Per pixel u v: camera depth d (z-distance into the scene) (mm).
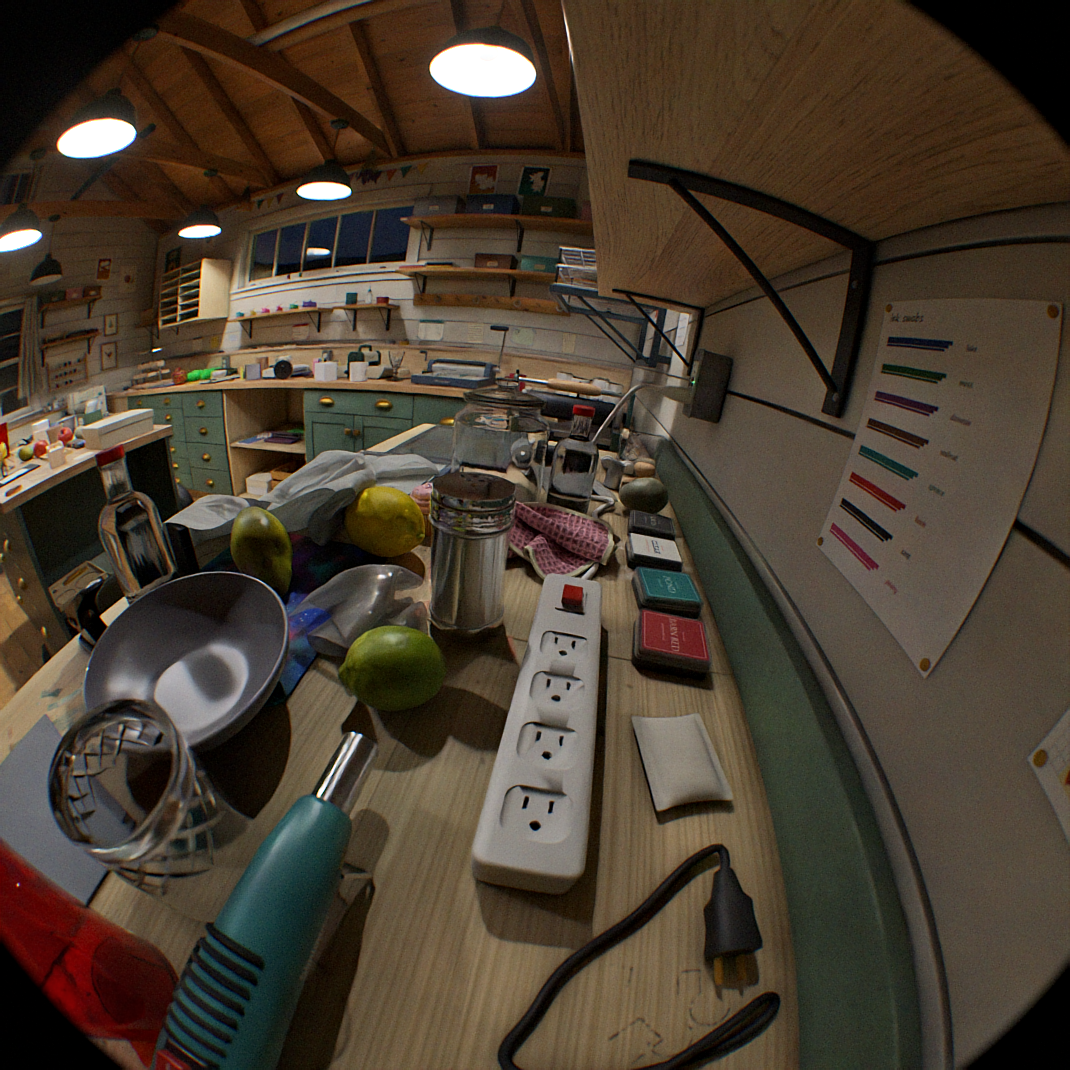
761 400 423
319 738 213
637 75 85
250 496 2279
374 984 96
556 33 771
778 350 349
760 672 275
